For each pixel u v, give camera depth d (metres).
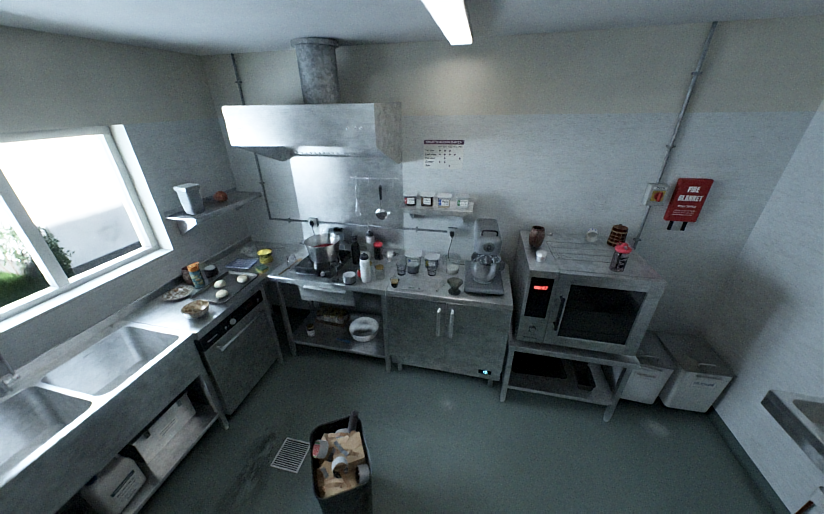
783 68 1.675
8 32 1.439
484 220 2.282
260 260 2.650
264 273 2.509
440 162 2.327
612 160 2.058
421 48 2.034
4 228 3.597
